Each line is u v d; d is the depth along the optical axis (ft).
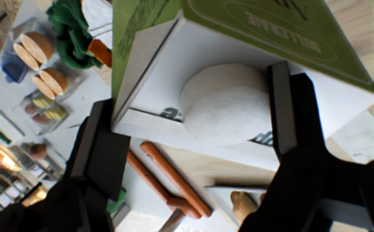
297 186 0.331
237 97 0.413
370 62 1.189
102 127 0.488
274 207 0.328
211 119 0.437
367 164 0.321
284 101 0.397
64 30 2.330
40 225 0.437
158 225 18.885
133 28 0.522
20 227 0.426
